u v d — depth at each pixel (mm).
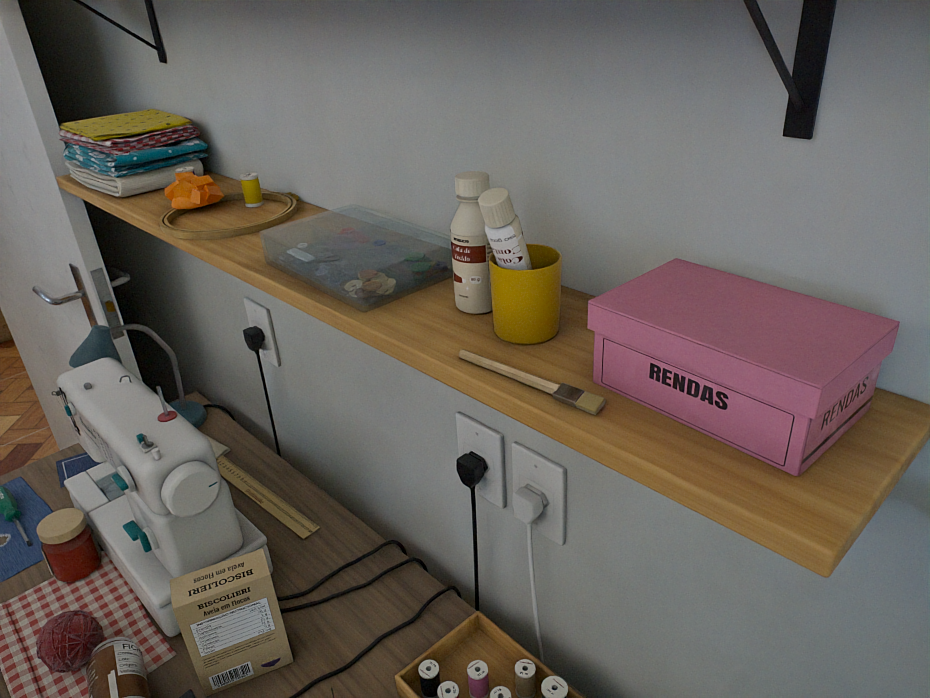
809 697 680
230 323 1411
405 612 1003
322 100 891
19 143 1316
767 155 513
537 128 658
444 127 748
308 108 921
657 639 813
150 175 1090
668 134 564
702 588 729
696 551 715
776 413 428
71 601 1056
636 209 612
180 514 891
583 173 639
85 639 926
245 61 991
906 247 470
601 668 919
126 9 1209
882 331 446
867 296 500
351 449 1222
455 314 661
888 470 435
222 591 843
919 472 520
